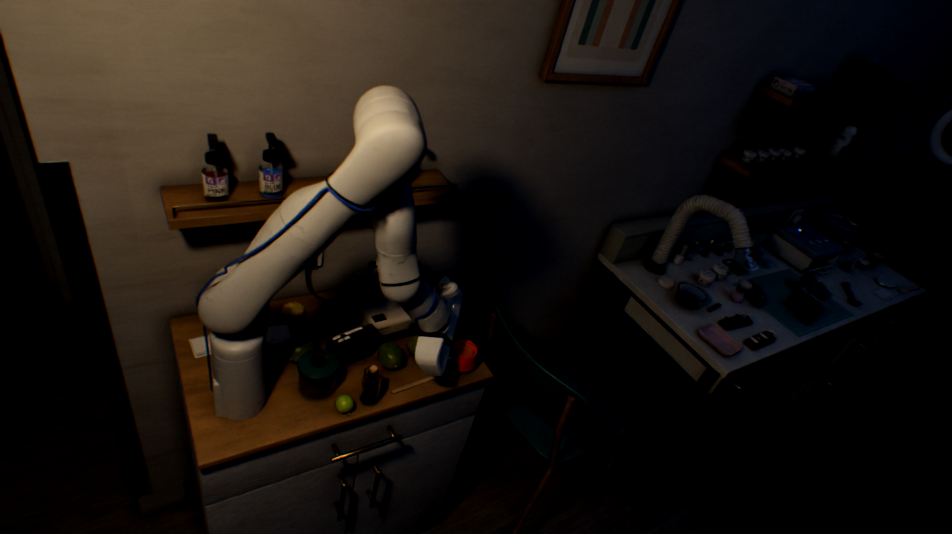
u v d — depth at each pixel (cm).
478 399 134.8
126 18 83.7
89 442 174.8
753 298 187.5
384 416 118.3
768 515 210.8
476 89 124.0
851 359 241.1
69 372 192.9
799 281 208.1
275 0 92.3
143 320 118.7
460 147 132.3
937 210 378.2
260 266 80.4
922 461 254.3
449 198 124.7
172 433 144.9
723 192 211.3
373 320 124.7
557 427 138.4
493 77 124.2
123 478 168.3
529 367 136.1
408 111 69.0
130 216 103.1
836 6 172.0
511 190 150.9
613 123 154.4
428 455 140.5
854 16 180.4
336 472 123.1
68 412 181.1
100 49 84.5
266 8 92.4
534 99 134.4
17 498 157.3
